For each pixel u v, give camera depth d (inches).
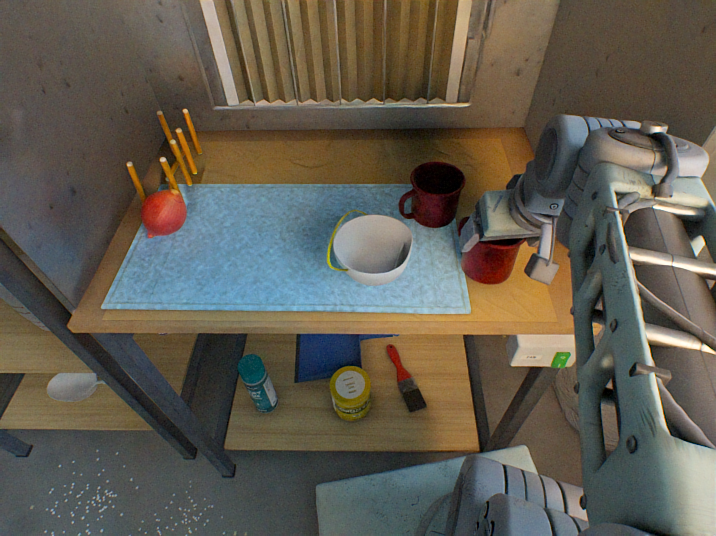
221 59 32.78
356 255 28.09
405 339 56.40
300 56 32.92
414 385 51.70
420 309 25.89
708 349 7.01
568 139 13.93
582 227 11.16
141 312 26.45
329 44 31.93
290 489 51.84
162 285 27.53
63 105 25.63
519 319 25.47
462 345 55.64
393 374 53.36
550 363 26.79
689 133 17.90
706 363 6.84
